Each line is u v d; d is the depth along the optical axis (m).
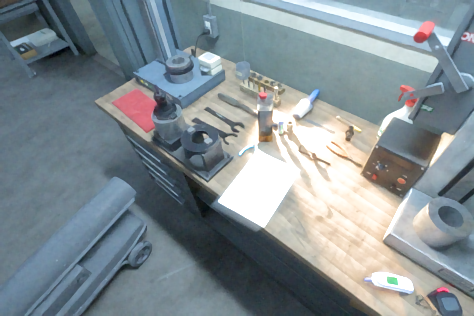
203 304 1.566
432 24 0.580
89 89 3.023
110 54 3.522
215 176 1.080
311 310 1.405
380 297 0.774
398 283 0.768
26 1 2.861
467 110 0.660
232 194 1.021
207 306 1.559
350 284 0.800
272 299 1.570
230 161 1.127
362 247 0.871
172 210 1.980
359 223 0.926
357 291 0.787
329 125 1.244
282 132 1.197
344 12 1.050
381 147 0.898
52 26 3.734
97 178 2.197
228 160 1.110
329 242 0.887
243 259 1.729
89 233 1.427
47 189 2.144
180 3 1.609
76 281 1.370
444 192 0.849
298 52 1.278
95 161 2.318
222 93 1.379
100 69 3.291
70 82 3.133
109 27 2.500
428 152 0.868
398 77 1.039
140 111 1.357
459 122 0.692
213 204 1.449
